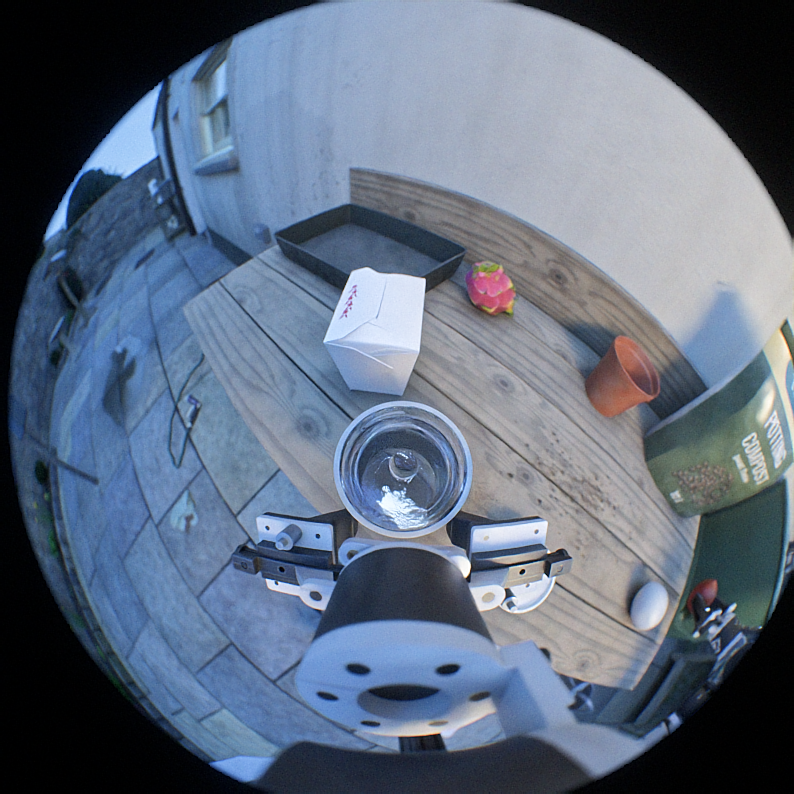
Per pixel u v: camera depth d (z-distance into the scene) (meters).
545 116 0.168
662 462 0.277
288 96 0.274
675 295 0.233
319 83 0.228
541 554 0.105
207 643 0.546
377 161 0.407
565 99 0.120
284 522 0.107
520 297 0.445
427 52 0.119
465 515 0.168
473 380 0.339
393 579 0.062
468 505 0.264
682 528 0.259
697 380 0.255
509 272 0.428
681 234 0.161
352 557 0.093
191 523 0.833
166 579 0.642
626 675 0.133
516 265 0.407
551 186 0.268
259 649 0.627
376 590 0.057
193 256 1.826
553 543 0.250
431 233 0.425
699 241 0.140
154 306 1.439
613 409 0.318
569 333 0.420
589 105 0.105
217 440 1.052
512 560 0.104
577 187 0.240
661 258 0.217
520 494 0.275
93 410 0.879
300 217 0.727
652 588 0.178
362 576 0.066
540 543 0.113
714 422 0.176
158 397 1.089
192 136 0.536
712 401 0.186
